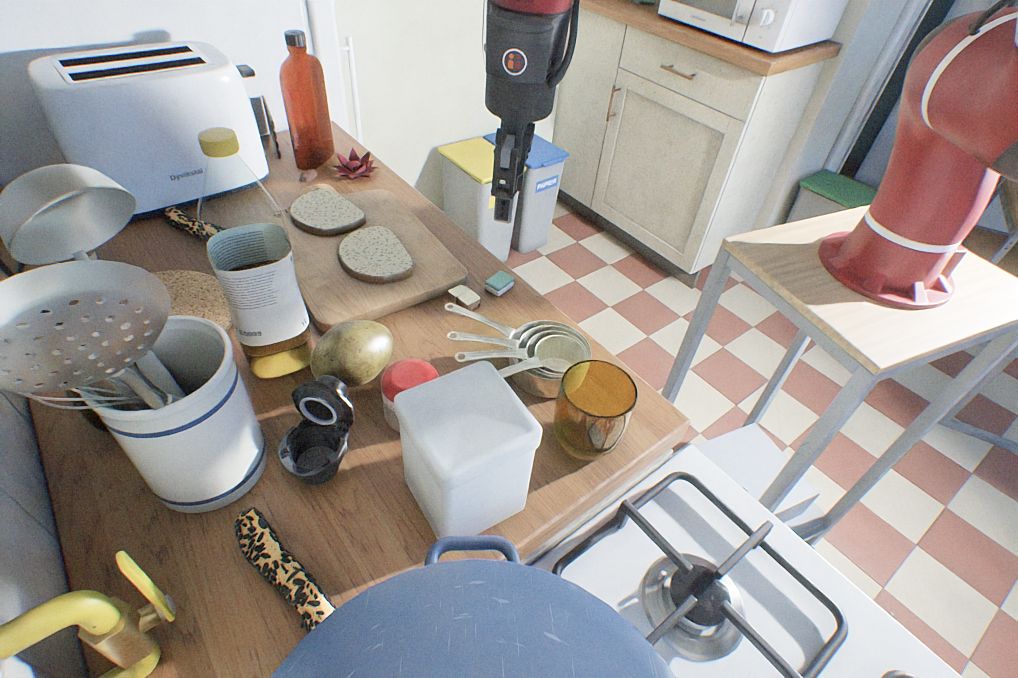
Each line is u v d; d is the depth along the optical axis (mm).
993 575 1495
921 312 860
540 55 503
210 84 795
